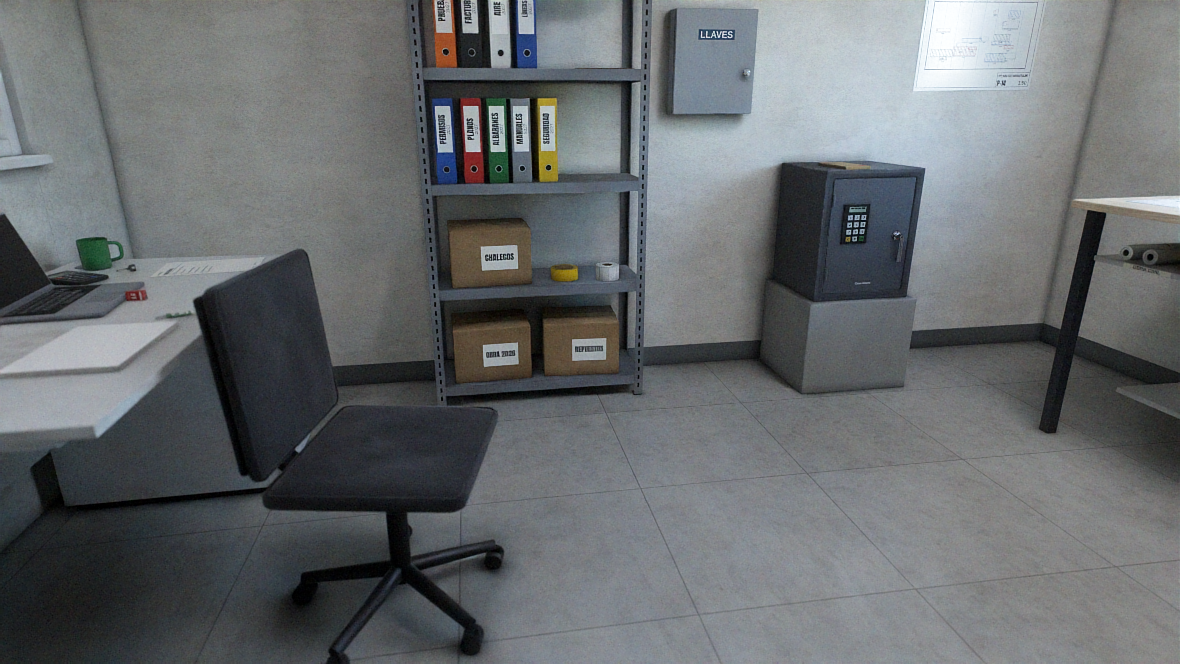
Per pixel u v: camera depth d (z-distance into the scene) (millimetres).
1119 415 2830
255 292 1457
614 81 2940
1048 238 3539
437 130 2588
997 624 1701
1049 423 2662
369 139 2852
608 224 3130
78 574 1900
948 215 3405
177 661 1600
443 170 2634
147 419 2129
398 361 3157
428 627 1690
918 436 2650
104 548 2008
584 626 1689
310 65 2735
